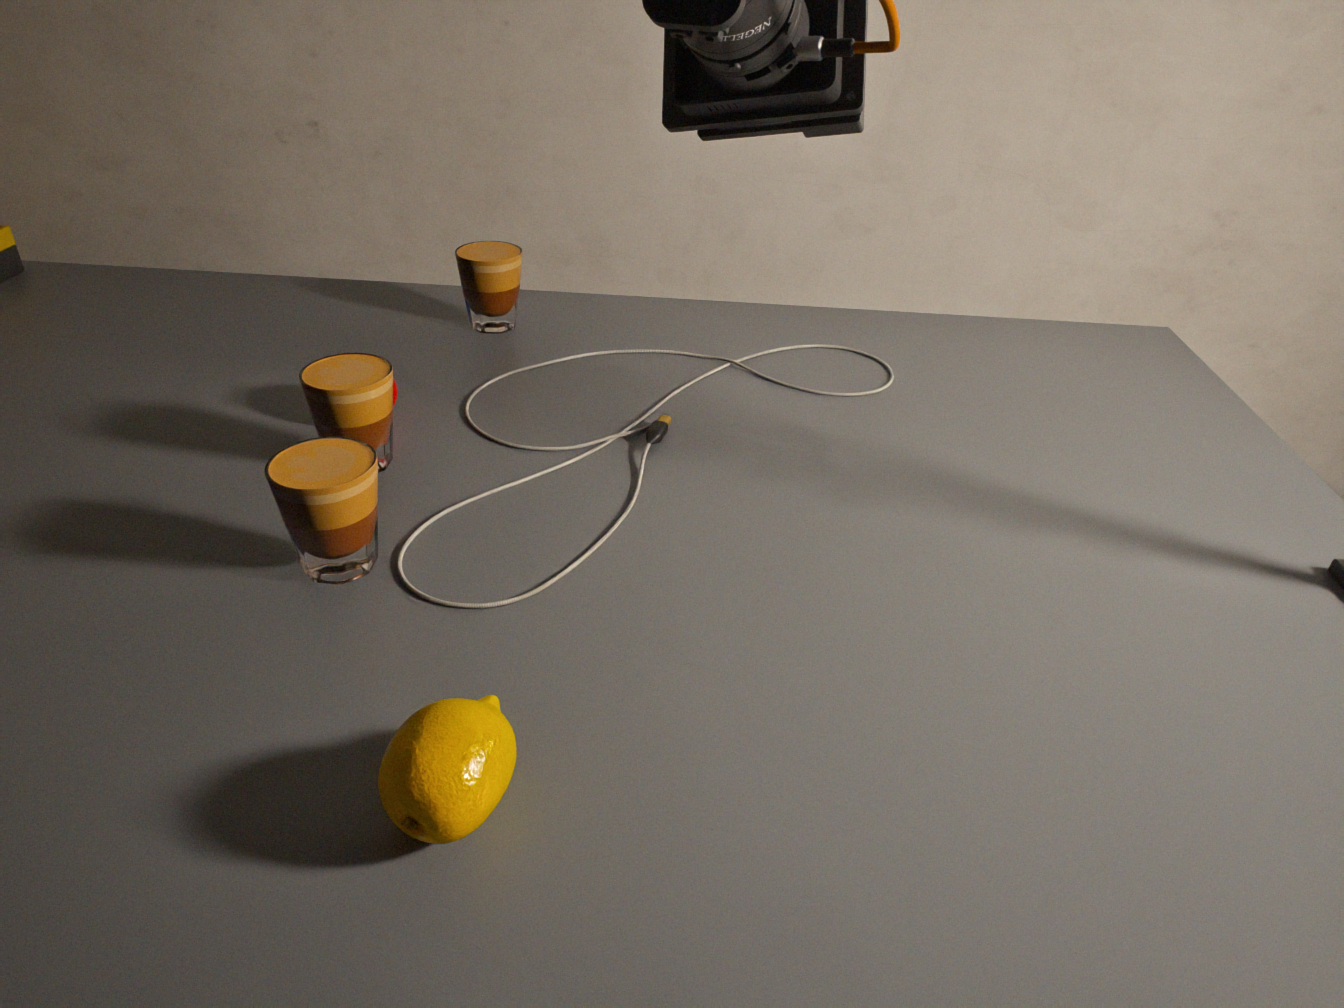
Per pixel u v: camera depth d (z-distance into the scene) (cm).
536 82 104.7
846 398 89.4
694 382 90.8
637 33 101.1
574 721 53.3
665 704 54.7
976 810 49.1
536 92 105.2
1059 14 96.8
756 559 67.0
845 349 98.8
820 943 42.5
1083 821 48.7
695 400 87.9
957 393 91.2
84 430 79.0
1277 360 114.8
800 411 86.7
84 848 45.3
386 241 116.2
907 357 98.0
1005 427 85.5
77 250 120.4
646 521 70.6
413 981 40.3
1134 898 45.0
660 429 80.2
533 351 95.9
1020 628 61.7
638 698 55.0
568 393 88.1
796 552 67.9
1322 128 100.5
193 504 70.3
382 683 55.3
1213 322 112.9
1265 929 43.9
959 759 52.0
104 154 113.3
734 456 79.3
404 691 54.8
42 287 105.7
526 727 52.8
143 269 111.7
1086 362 98.6
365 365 73.0
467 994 40.0
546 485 74.4
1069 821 48.7
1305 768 52.3
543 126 107.2
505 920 42.9
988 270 111.8
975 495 75.4
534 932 42.4
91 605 60.2
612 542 68.2
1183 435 85.5
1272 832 48.6
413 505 71.3
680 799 49.0
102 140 112.4
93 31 105.7
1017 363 97.7
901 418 86.3
